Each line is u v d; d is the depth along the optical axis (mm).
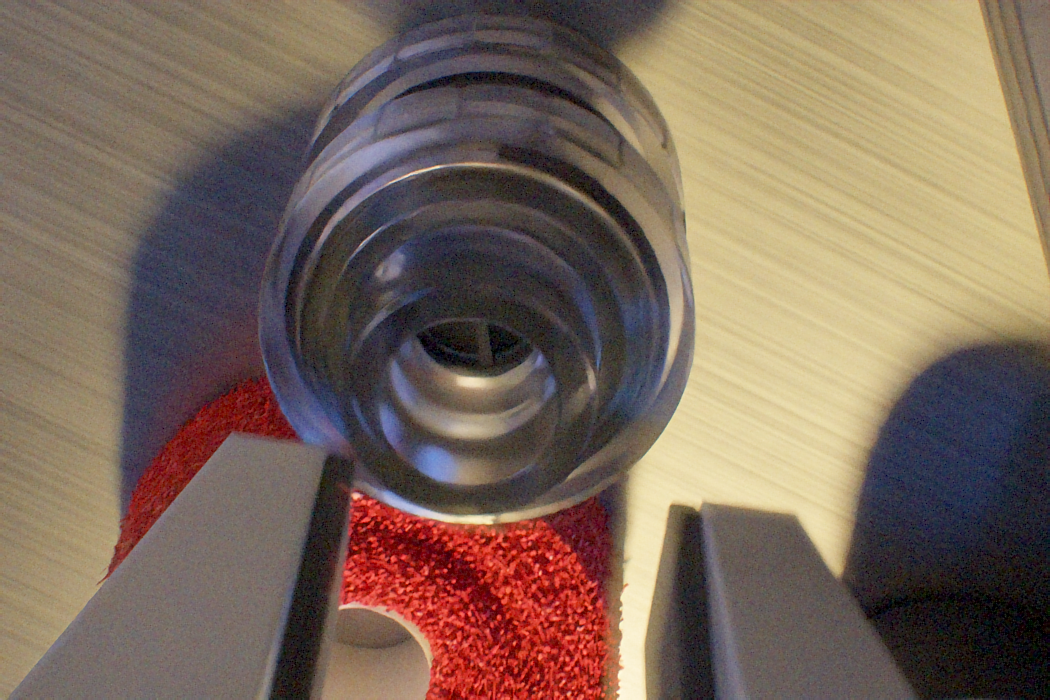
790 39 467
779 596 137
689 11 465
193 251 486
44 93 474
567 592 472
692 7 465
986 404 496
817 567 143
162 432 502
